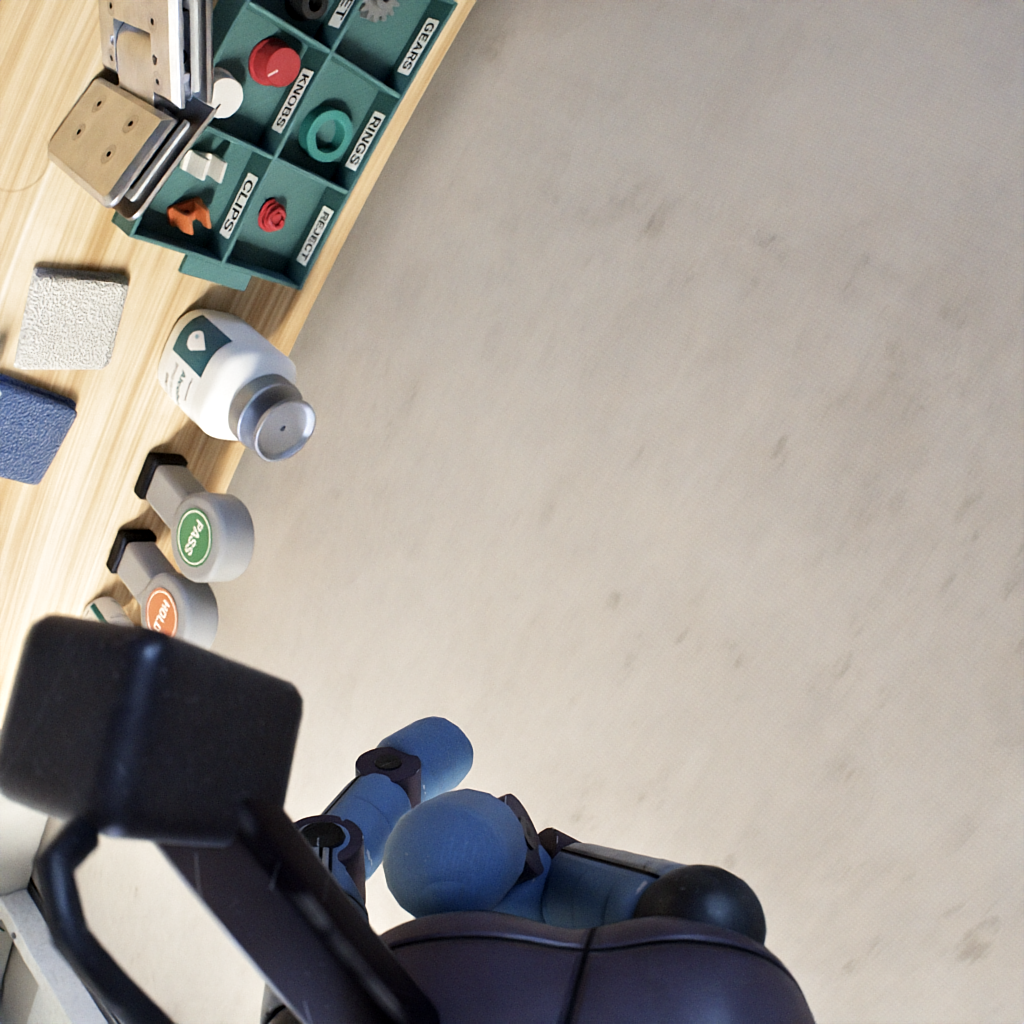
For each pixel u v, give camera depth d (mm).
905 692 386
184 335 481
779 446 425
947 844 369
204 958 680
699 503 448
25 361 415
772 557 426
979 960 354
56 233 397
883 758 390
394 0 440
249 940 74
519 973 88
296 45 428
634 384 470
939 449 380
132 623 578
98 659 63
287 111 437
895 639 390
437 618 541
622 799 467
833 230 409
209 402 467
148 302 467
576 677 486
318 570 600
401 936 96
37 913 841
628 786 466
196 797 66
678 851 447
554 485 497
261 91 431
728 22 439
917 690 382
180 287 478
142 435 522
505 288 519
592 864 132
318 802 598
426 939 94
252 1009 645
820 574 412
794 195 420
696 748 445
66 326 423
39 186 374
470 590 528
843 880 396
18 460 447
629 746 466
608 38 481
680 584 453
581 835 481
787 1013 87
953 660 373
